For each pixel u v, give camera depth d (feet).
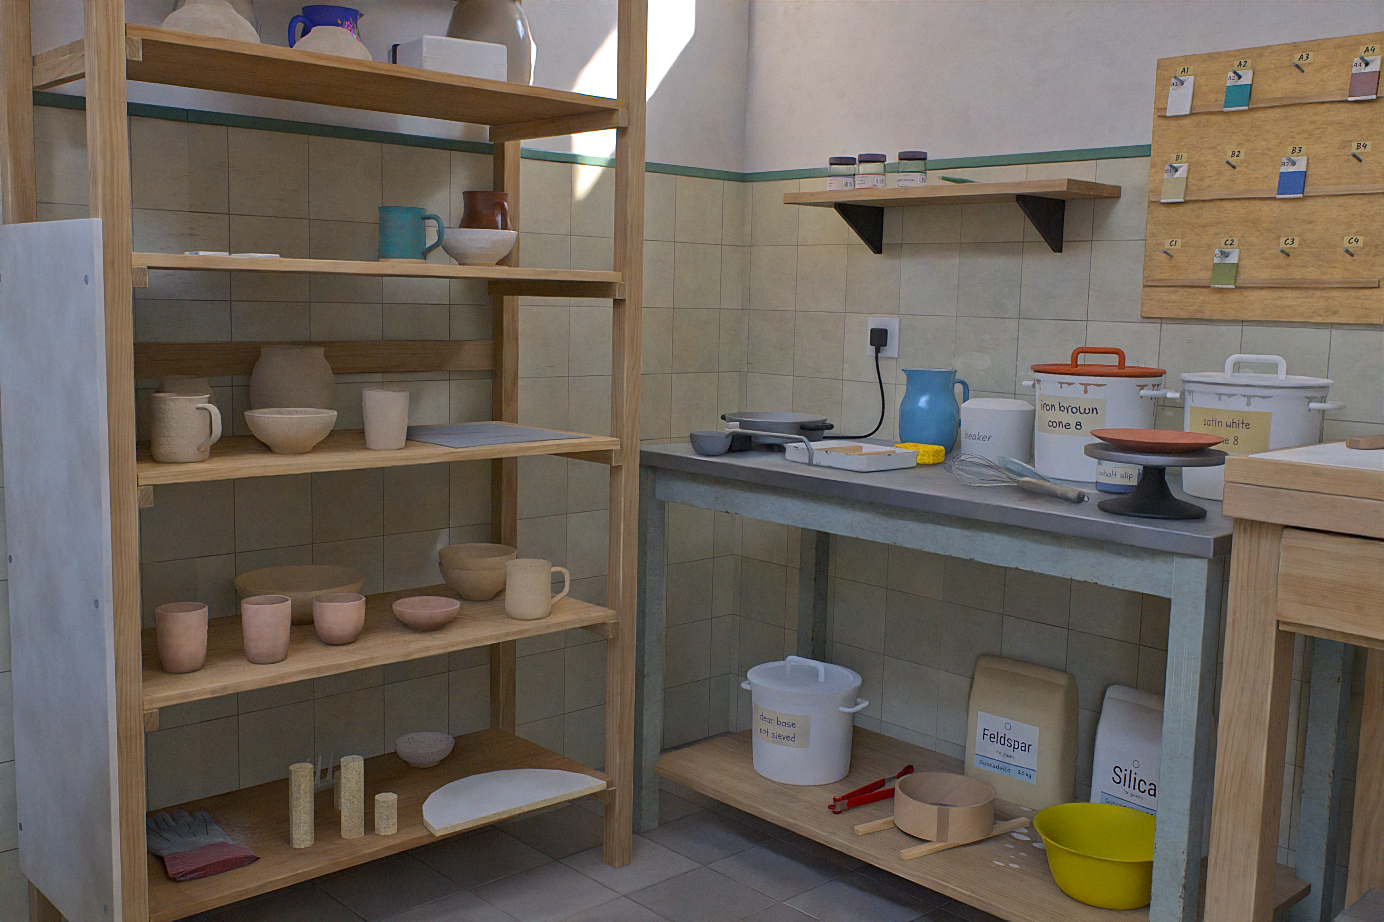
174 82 7.022
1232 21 7.506
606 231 9.461
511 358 8.789
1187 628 5.879
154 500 7.456
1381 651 6.819
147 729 6.113
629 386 7.877
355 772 7.116
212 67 6.507
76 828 6.366
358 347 8.105
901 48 9.198
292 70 6.538
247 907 7.591
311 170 7.887
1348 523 5.186
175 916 6.314
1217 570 5.865
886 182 9.336
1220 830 5.762
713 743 9.200
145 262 5.908
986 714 8.307
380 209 7.085
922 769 8.790
